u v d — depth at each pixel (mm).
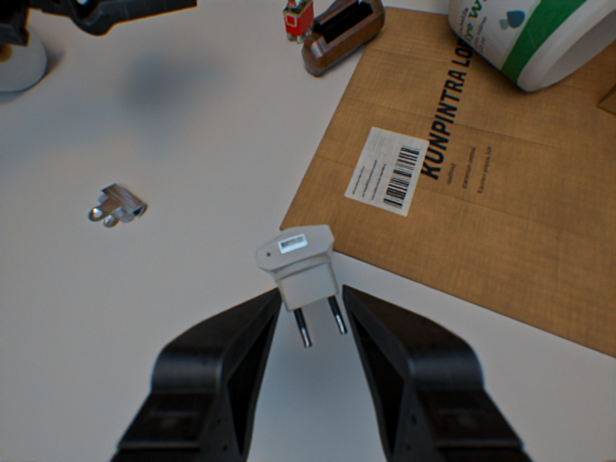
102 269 189
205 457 54
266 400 149
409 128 207
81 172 225
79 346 170
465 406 57
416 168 192
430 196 183
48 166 231
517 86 213
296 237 116
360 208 184
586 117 196
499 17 180
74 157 233
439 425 54
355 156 201
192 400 61
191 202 204
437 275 163
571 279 155
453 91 217
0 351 173
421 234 173
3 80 254
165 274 183
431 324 78
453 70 225
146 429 55
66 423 154
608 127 191
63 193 219
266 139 221
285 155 213
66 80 275
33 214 213
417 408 59
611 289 151
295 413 146
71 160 232
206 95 247
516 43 177
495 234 169
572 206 171
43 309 182
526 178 182
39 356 170
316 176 198
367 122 213
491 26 187
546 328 146
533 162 186
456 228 173
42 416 156
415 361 63
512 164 187
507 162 188
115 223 201
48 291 187
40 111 260
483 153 192
